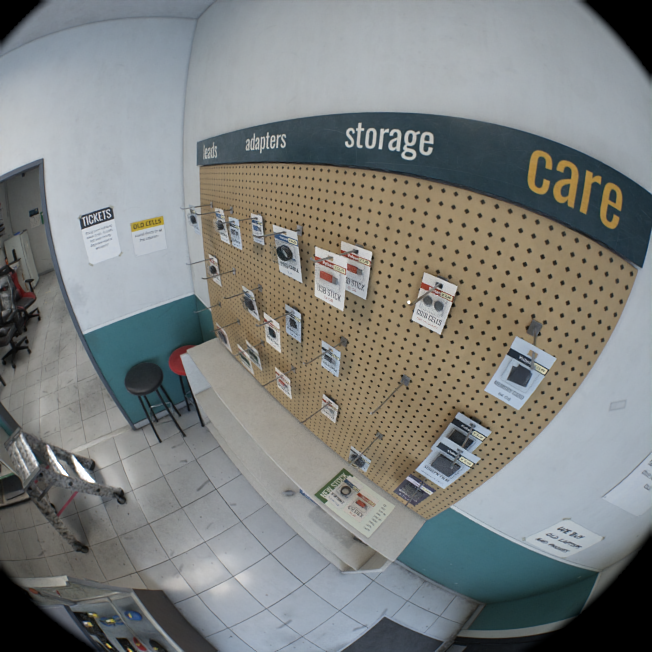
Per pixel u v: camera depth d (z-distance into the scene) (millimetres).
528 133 226
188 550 957
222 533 1126
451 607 568
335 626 587
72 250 965
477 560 525
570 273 259
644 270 145
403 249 486
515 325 358
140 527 985
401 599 727
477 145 297
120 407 1510
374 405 690
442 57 274
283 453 943
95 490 908
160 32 642
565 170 205
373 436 737
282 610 689
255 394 1207
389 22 288
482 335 412
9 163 441
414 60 313
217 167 912
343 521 696
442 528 641
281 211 715
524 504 385
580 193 199
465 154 318
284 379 917
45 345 2201
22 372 1688
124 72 682
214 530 1133
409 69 331
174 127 1088
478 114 292
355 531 659
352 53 386
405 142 384
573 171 195
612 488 162
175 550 927
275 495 1067
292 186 649
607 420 222
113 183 1000
